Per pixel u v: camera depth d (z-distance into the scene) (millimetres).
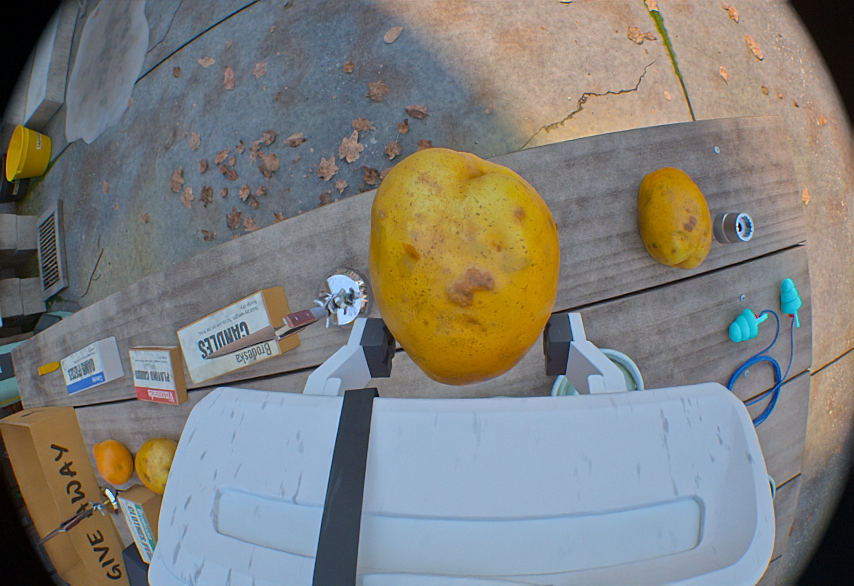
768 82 945
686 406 109
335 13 1172
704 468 92
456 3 1111
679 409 109
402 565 92
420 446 116
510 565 88
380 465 113
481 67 1124
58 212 1430
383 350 164
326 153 1220
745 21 928
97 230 1419
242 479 112
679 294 360
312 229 411
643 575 73
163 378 436
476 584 73
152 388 442
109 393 490
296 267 417
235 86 1249
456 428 119
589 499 95
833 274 958
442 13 1122
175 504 104
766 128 320
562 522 95
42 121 1416
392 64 1163
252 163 1261
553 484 101
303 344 423
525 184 144
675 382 367
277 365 431
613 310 373
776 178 324
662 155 349
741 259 344
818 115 902
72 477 467
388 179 143
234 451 119
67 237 1470
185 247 1333
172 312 450
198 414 131
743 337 329
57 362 512
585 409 116
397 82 1166
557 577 81
